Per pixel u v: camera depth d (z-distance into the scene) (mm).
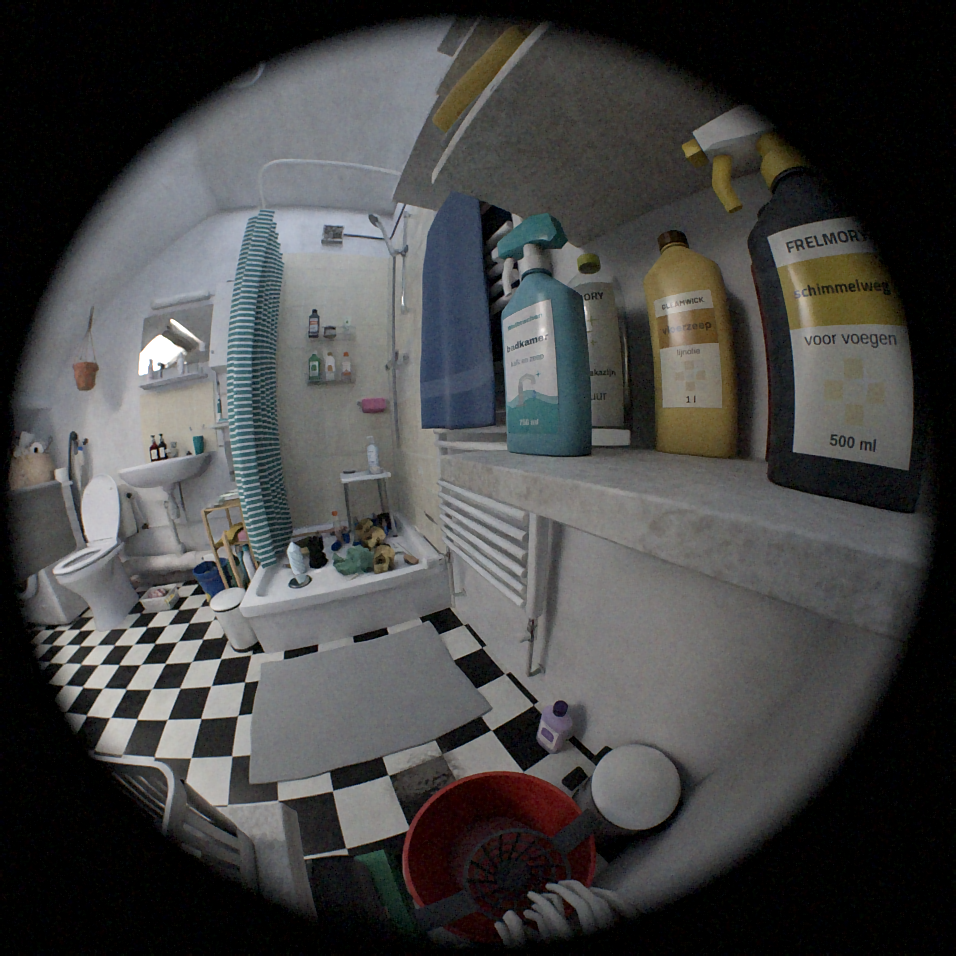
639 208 204
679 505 76
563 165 161
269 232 684
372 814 280
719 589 235
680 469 137
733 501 69
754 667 172
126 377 711
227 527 1250
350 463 1620
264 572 926
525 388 228
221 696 480
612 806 185
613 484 108
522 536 486
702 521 68
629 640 363
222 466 1196
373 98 391
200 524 1146
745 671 181
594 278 326
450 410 591
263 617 726
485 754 464
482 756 458
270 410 1107
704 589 254
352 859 125
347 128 541
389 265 1457
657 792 179
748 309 157
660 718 286
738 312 169
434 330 625
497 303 438
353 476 1339
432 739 505
